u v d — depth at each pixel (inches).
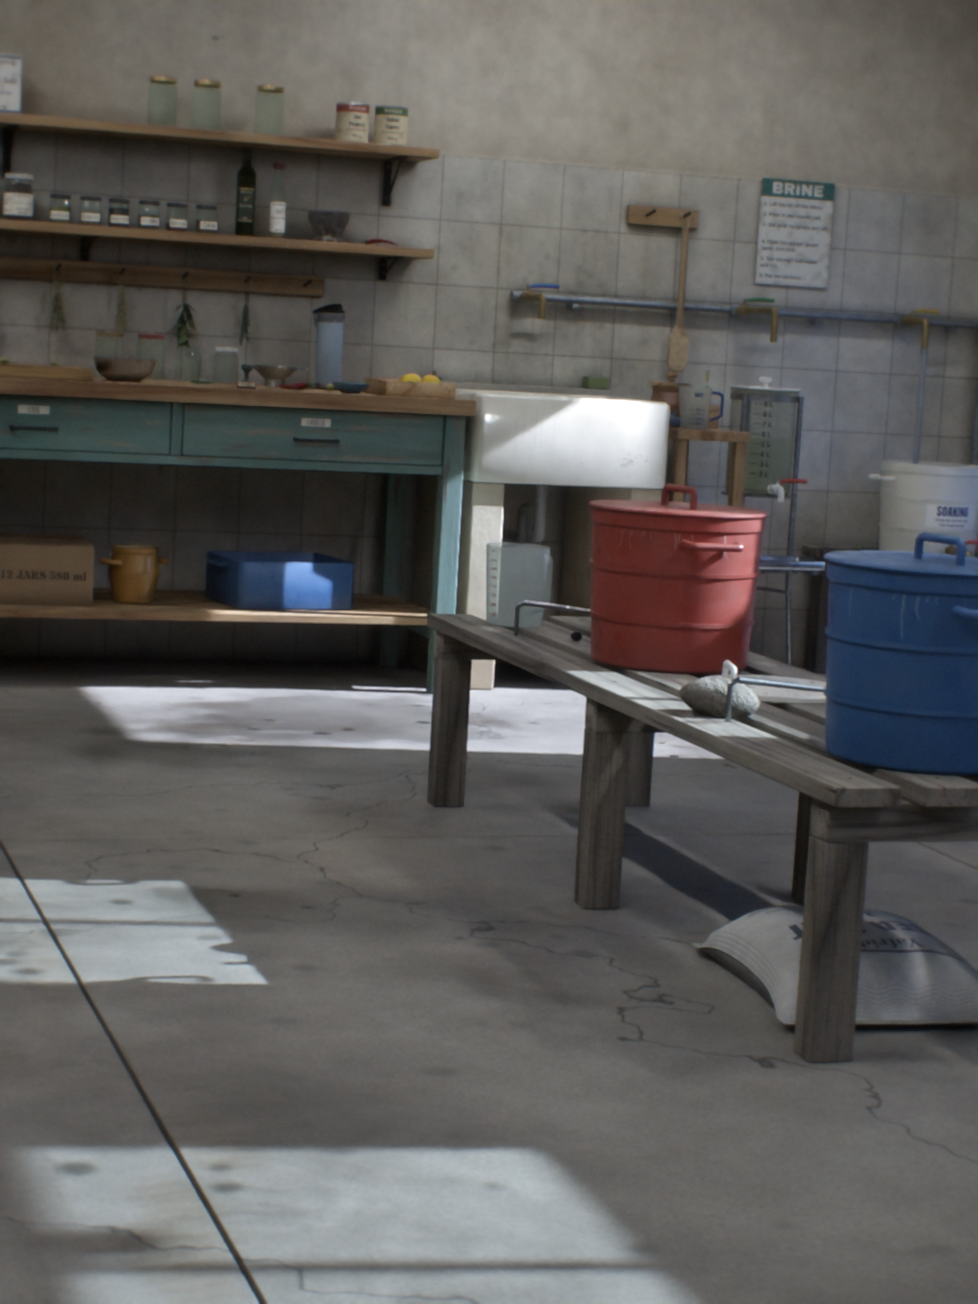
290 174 296.48
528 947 166.19
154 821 201.34
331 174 298.01
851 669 146.83
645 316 312.89
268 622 303.19
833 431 323.12
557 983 157.18
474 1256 109.31
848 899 141.74
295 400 272.36
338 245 290.46
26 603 272.65
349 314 301.05
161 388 267.61
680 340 311.60
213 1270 105.96
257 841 195.75
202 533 299.15
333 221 291.53
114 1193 114.65
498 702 279.62
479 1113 129.69
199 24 290.87
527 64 303.83
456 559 281.84
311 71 295.66
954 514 308.60
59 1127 123.59
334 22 295.71
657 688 179.53
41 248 288.64
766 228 315.93
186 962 157.16
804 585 324.87
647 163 310.21
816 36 314.97
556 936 169.75
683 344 311.79
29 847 188.72
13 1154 119.22
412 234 302.11
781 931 157.38
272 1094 130.92
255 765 230.04
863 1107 134.56
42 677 278.88
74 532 294.36
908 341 324.68
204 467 298.12
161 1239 109.21
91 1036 139.67
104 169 289.63
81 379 267.81
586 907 178.43
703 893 186.02
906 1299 107.14
